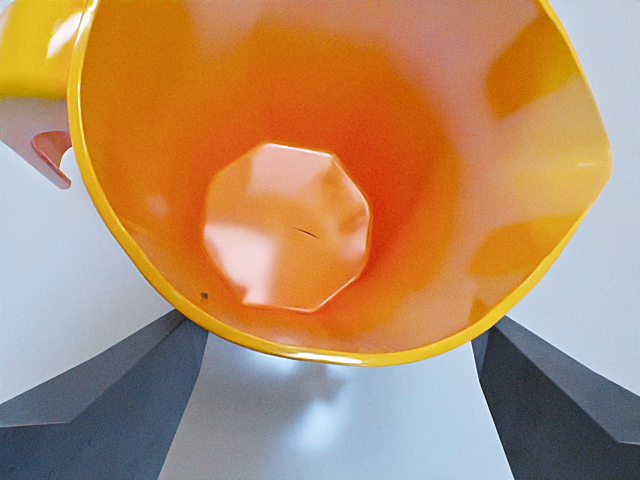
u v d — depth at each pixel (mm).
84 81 96
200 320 90
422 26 151
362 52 173
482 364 113
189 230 202
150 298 227
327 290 237
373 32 163
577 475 78
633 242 278
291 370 232
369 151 221
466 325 101
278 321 156
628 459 66
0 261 218
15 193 224
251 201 238
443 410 242
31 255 221
